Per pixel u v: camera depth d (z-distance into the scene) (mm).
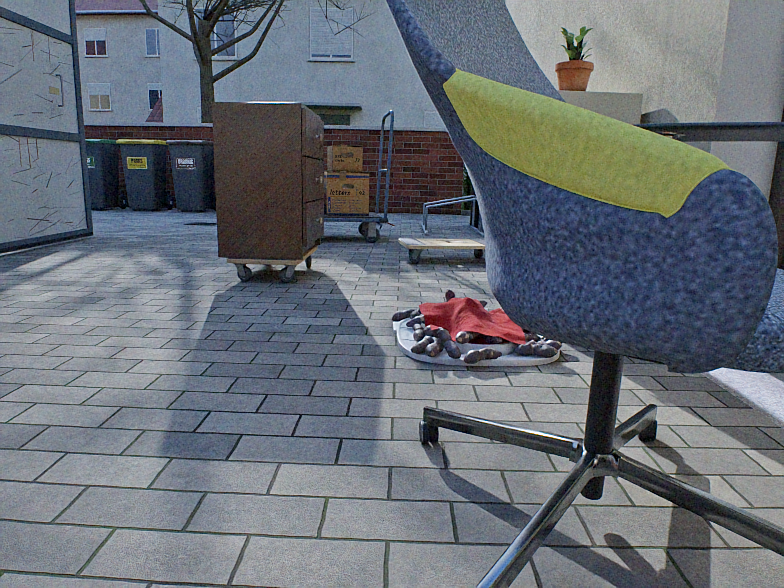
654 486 738
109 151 6777
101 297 2137
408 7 571
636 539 760
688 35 1544
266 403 1191
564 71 1910
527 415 1164
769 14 1344
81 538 728
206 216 6217
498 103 502
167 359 1451
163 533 747
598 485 792
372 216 4084
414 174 7447
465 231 5197
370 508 822
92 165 6634
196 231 4614
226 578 667
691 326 430
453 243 3234
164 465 924
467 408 1193
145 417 1103
